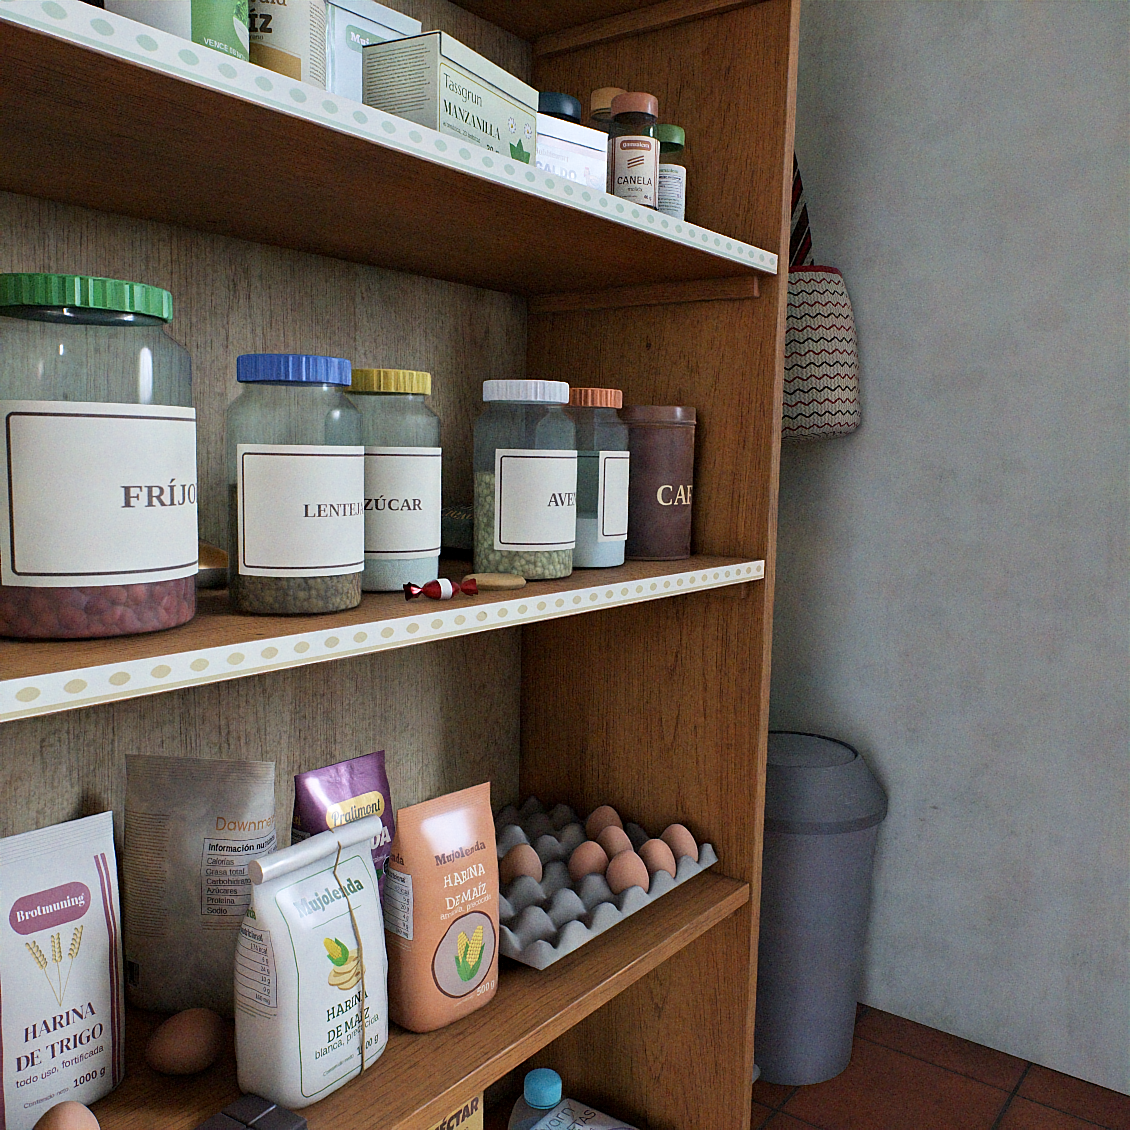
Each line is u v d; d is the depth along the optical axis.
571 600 0.797
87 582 0.545
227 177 0.690
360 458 0.668
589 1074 1.245
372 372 0.739
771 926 1.475
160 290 0.575
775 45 1.007
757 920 1.108
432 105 0.676
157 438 0.562
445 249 0.926
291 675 0.985
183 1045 0.723
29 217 0.759
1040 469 1.511
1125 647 1.462
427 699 1.136
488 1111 1.277
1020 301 1.510
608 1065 1.227
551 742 1.242
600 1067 1.234
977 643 1.583
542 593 0.774
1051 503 1.505
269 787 0.810
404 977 0.794
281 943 0.690
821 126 1.668
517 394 0.827
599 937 0.963
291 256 0.944
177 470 0.578
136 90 0.522
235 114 0.556
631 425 1.006
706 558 1.054
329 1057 0.714
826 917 1.469
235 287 0.901
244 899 0.799
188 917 0.801
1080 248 1.458
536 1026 0.813
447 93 0.683
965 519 1.580
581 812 1.222
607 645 1.181
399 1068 0.754
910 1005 1.690
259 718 0.959
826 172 1.669
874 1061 1.574
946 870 1.638
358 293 1.010
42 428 0.531
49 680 0.478
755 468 1.054
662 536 1.018
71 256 0.785
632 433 1.007
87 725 0.827
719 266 0.981
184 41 0.505
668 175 0.964
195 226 0.850
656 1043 1.183
